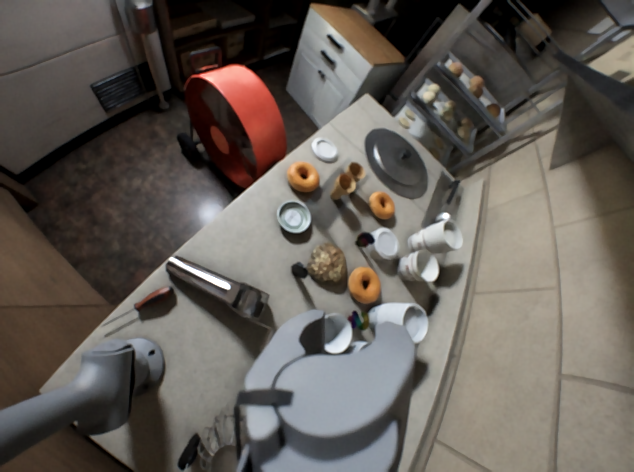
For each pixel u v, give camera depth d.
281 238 0.508
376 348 0.104
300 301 0.476
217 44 1.599
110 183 1.166
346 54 1.344
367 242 0.540
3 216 0.603
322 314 0.161
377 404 0.069
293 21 1.767
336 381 0.081
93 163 1.159
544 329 0.332
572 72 0.311
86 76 0.901
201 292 0.409
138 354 0.315
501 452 0.261
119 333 0.336
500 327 0.412
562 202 0.451
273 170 0.562
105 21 0.783
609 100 0.208
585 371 0.238
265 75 1.954
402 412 0.084
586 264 0.325
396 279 0.597
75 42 0.745
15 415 0.124
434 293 0.637
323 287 0.507
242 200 0.503
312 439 0.059
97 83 0.975
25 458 0.199
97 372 0.216
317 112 1.858
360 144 0.733
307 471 0.056
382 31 3.642
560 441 0.214
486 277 0.532
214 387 0.364
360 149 0.724
